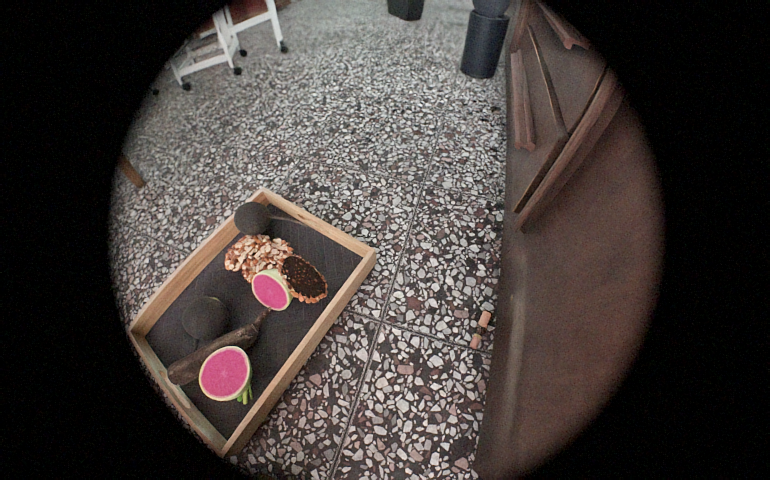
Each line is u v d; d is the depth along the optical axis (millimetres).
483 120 867
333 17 1629
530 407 219
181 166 773
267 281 463
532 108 436
